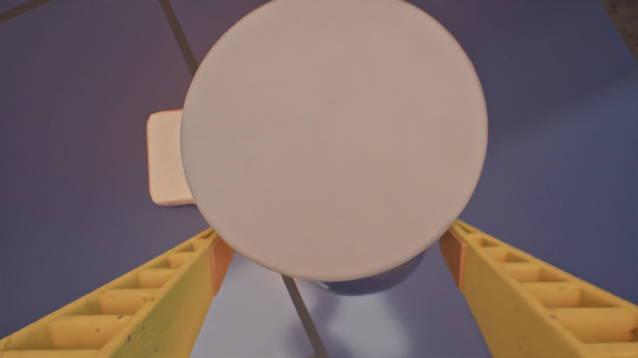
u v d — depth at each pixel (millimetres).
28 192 559
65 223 553
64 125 573
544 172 561
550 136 568
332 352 528
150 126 543
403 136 115
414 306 536
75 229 552
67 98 579
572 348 64
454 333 531
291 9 126
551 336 70
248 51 125
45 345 76
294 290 539
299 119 119
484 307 102
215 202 117
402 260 109
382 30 122
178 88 580
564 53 586
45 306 537
